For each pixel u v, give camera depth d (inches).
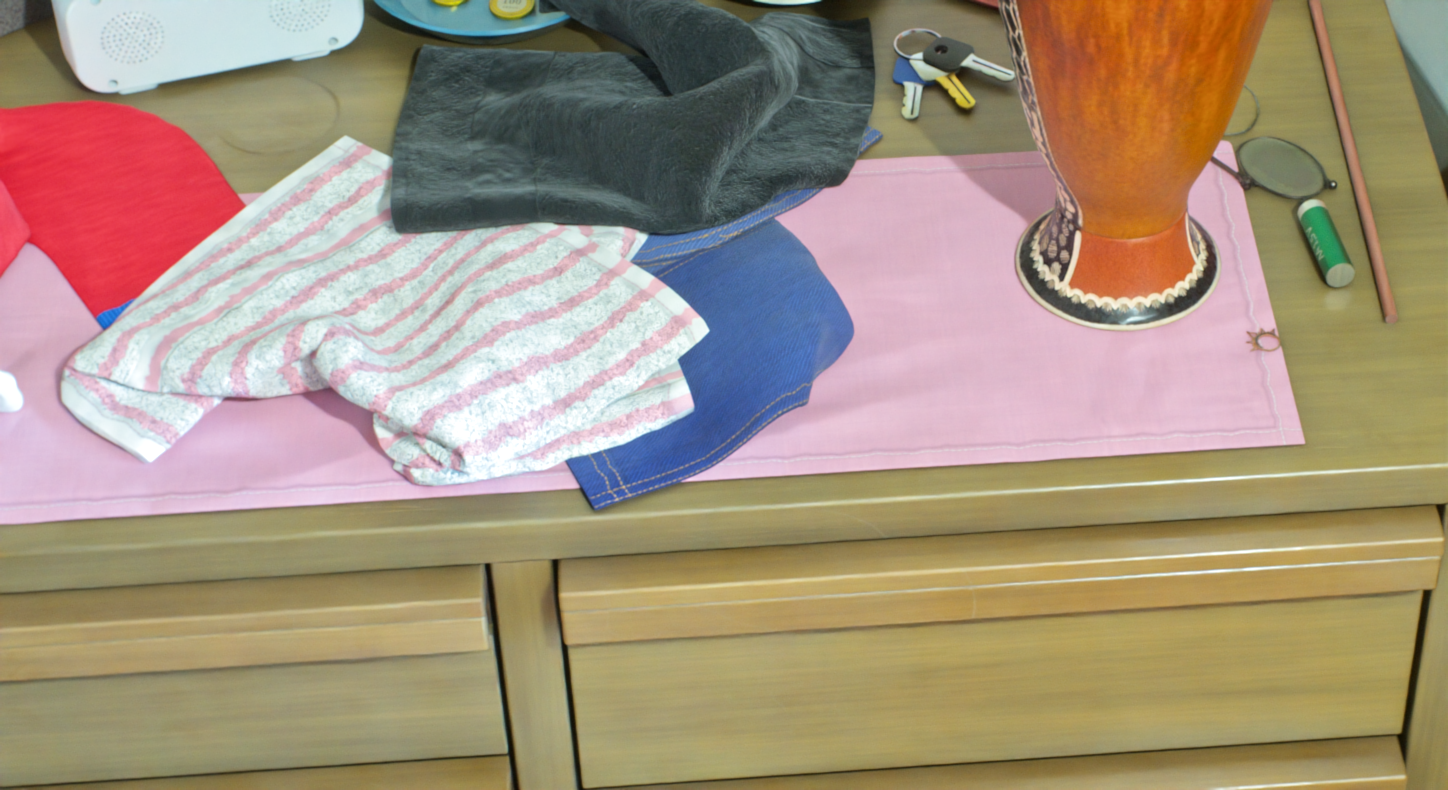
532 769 61.65
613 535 57.35
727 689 60.60
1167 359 59.90
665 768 61.97
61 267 61.55
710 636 59.57
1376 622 60.92
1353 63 66.28
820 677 60.60
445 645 57.91
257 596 57.26
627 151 61.66
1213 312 60.80
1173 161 57.79
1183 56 55.41
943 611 58.45
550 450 57.57
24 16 66.88
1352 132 64.69
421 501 57.28
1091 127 56.99
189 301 59.84
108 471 57.74
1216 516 58.37
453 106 64.96
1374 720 62.84
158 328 58.81
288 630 57.34
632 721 60.97
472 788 61.07
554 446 57.62
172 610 57.01
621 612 57.73
